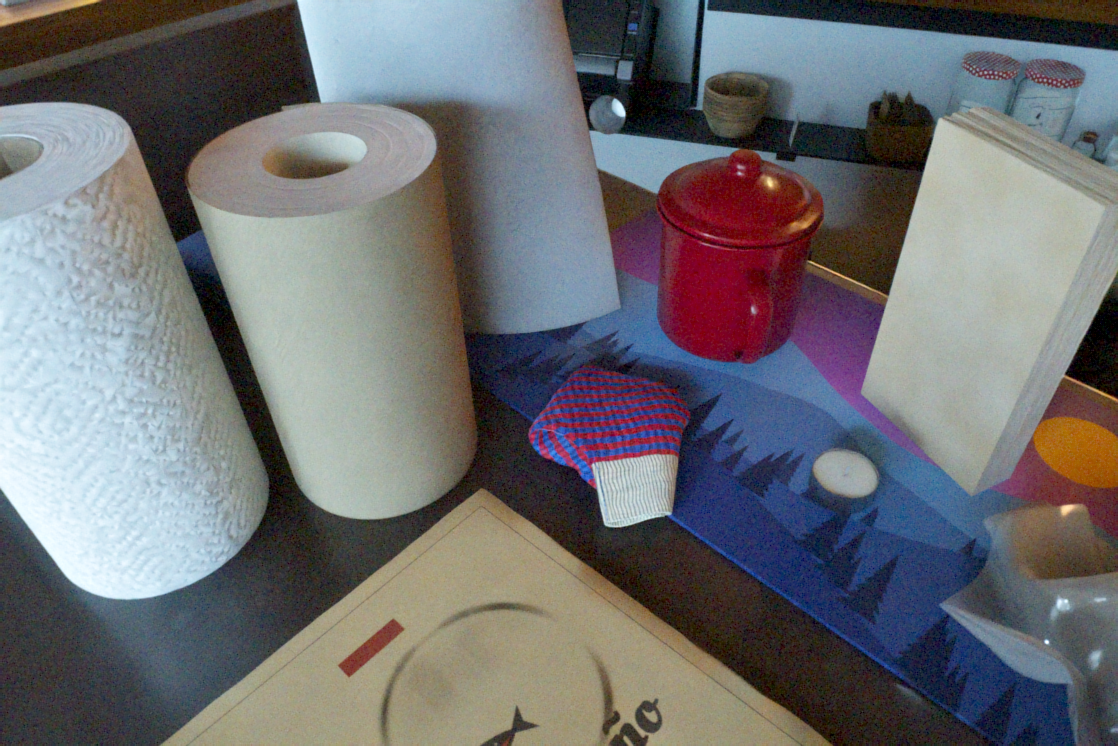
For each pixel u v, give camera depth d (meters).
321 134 0.393
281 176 0.392
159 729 0.373
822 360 0.562
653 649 0.397
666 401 0.506
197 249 0.635
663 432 0.483
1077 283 0.370
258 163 0.369
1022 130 0.396
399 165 0.366
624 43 1.554
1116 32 1.314
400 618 0.410
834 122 1.625
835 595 0.422
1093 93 1.456
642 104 1.679
